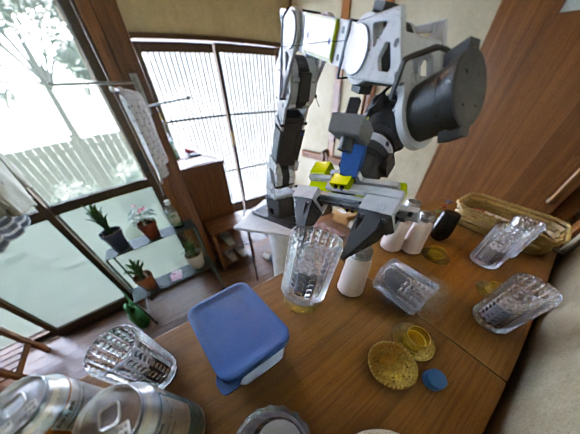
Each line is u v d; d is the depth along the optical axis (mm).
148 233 1165
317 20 201
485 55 959
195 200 1488
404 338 301
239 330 245
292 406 248
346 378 270
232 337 238
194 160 1449
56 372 1163
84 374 1157
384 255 462
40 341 1331
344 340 312
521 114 973
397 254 465
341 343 308
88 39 669
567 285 341
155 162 860
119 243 1089
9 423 125
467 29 982
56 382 153
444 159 1417
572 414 157
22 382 148
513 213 562
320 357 294
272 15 1704
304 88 313
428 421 226
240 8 1551
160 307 1542
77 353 1262
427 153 1535
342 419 235
